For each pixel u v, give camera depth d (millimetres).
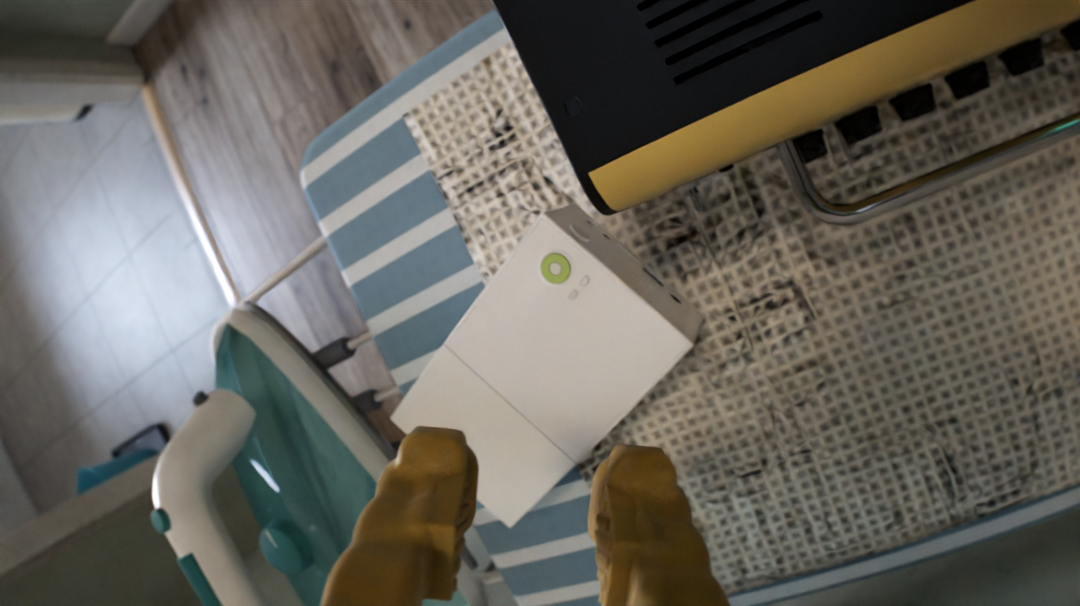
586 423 283
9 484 2381
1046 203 234
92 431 2024
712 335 306
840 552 311
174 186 1551
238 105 1409
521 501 307
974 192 246
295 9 1289
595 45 172
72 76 1282
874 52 147
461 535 127
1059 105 221
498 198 324
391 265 359
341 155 351
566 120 181
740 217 287
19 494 2408
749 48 220
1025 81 224
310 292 1473
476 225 333
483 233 332
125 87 1462
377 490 133
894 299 271
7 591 836
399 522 117
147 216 1619
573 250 263
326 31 1277
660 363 263
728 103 164
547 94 181
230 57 1382
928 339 270
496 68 306
